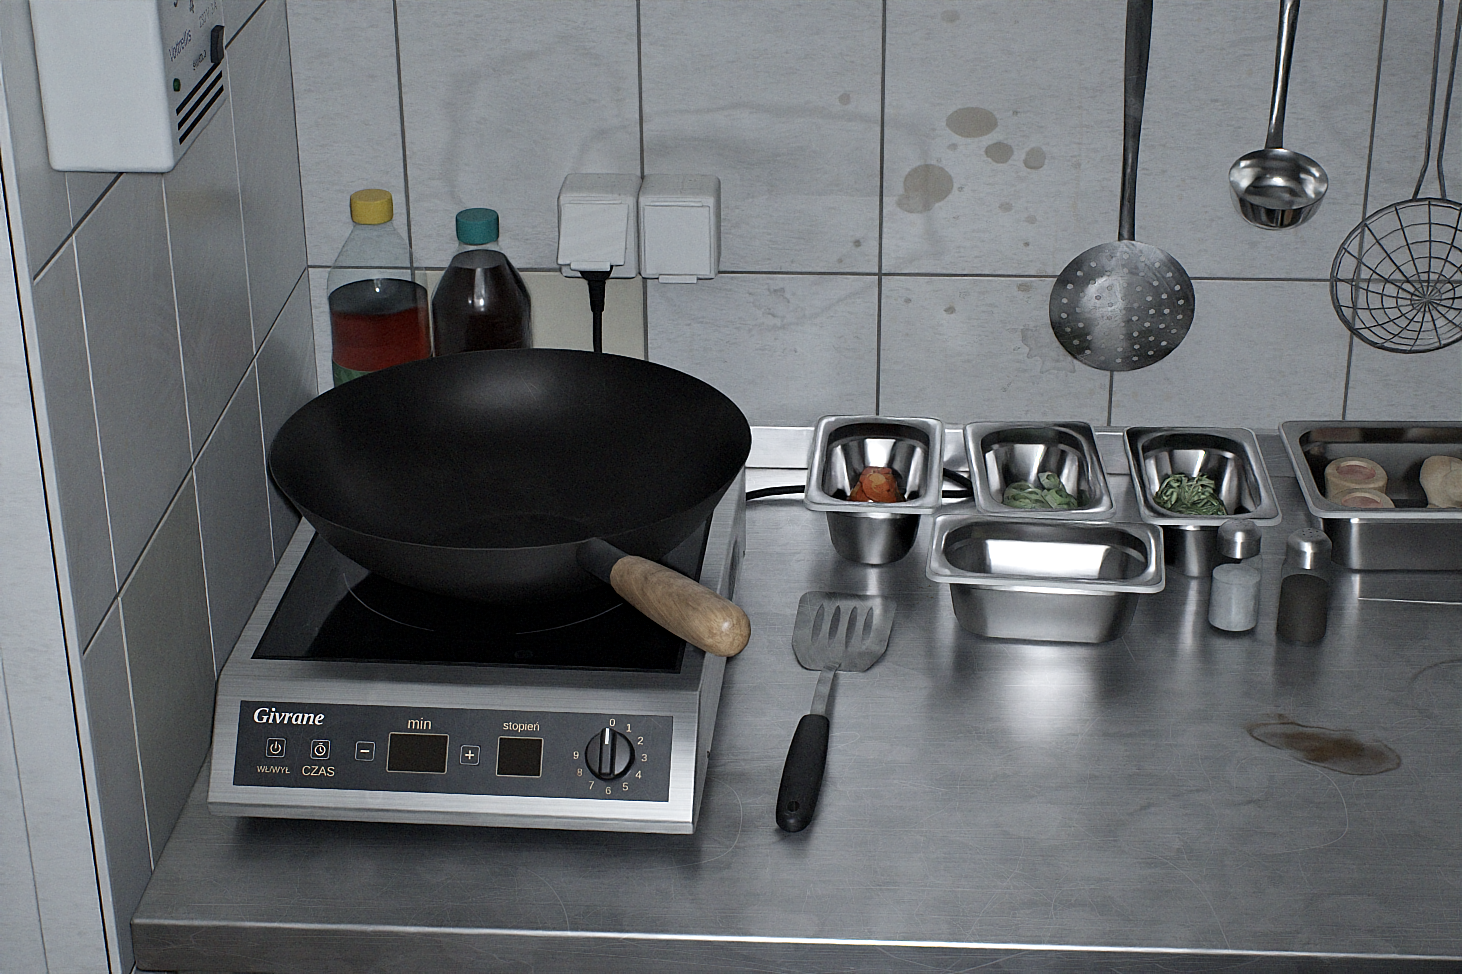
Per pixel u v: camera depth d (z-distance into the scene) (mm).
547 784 1715
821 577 2086
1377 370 2228
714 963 1656
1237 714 1888
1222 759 1833
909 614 2029
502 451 1986
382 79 2168
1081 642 1986
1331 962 1628
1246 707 1897
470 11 2138
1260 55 2116
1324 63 2116
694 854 1731
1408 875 1702
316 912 1675
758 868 1716
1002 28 2119
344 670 1754
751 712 1896
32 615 1610
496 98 2169
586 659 1762
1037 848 1734
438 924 1662
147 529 1770
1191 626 2007
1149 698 1910
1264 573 2085
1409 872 1705
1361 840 1739
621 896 1688
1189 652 1971
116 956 1716
